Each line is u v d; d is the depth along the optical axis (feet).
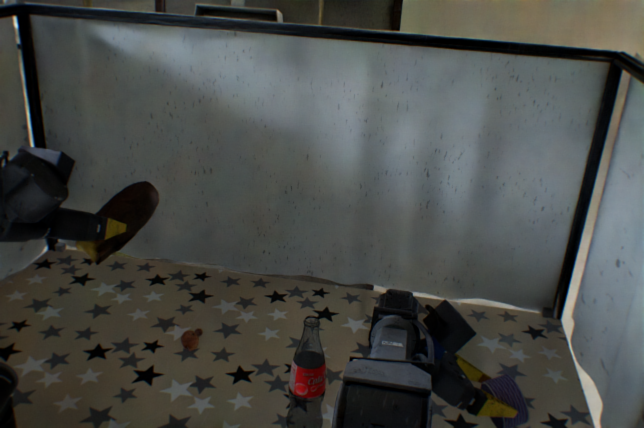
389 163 4.459
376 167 4.480
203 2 4.754
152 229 4.962
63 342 3.996
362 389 1.805
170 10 4.811
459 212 4.461
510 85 4.087
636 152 3.535
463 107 4.192
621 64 3.658
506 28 4.383
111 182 4.882
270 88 4.346
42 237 2.689
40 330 4.098
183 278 4.808
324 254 4.839
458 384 2.838
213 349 4.020
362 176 4.499
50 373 3.716
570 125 4.111
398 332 2.455
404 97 4.247
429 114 4.237
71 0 4.883
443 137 4.299
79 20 4.379
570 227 4.354
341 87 4.297
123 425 3.366
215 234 4.928
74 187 4.921
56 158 2.635
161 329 4.186
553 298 4.578
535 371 3.995
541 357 4.135
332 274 4.877
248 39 4.250
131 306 4.417
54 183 2.486
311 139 4.482
